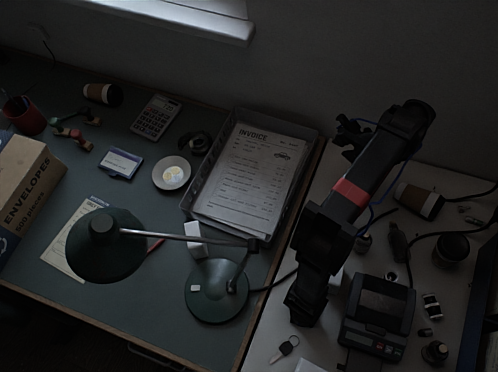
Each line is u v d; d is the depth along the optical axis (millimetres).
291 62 1047
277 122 1225
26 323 1202
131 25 1169
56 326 1824
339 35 921
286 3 903
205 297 1048
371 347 923
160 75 1323
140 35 1191
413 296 924
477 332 837
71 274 1131
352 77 1013
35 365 1762
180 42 1148
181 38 1132
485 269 907
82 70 1453
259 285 1072
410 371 959
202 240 746
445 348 880
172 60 1232
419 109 811
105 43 1292
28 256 1167
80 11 1205
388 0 808
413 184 1155
